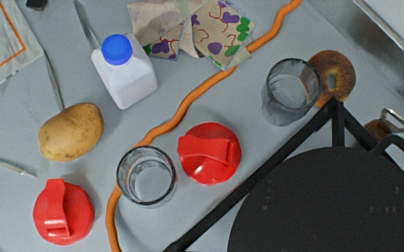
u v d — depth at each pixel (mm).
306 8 749
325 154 536
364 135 574
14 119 691
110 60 568
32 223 645
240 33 728
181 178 666
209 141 626
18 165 670
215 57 711
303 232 510
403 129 574
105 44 574
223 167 641
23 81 710
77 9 736
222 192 661
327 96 679
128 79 602
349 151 538
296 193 523
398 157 676
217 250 637
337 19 712
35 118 692
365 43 692
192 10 721
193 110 696
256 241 507
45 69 716
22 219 647
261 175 559
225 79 711
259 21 741
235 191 554
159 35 726
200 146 626
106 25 738
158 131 672
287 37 733
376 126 626
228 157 633
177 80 710
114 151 678
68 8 749
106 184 663
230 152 634
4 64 716
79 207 624
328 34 736
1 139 682
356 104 700
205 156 639
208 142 626
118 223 647
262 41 715
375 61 703
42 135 611
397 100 703
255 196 522
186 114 694
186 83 709
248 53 702
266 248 505
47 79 711
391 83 705
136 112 695
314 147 680
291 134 686
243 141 683
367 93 706
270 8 749
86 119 615
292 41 731
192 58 721
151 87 669
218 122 691
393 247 504
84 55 723
